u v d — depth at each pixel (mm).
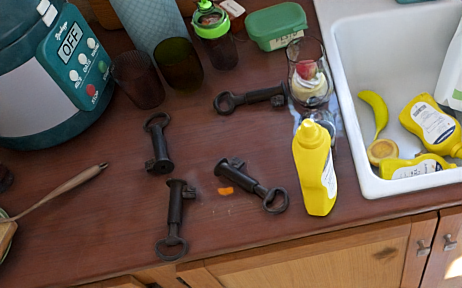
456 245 1010
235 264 892
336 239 902
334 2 982
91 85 779
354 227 912
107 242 751
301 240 897
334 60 912
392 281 1240
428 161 961
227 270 908
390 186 797
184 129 847
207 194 792
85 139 833
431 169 964
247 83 895
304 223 775
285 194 785
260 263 916
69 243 748
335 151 805
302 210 784
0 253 701
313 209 753
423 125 1041
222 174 791
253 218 776
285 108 872
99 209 775
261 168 816
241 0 993
